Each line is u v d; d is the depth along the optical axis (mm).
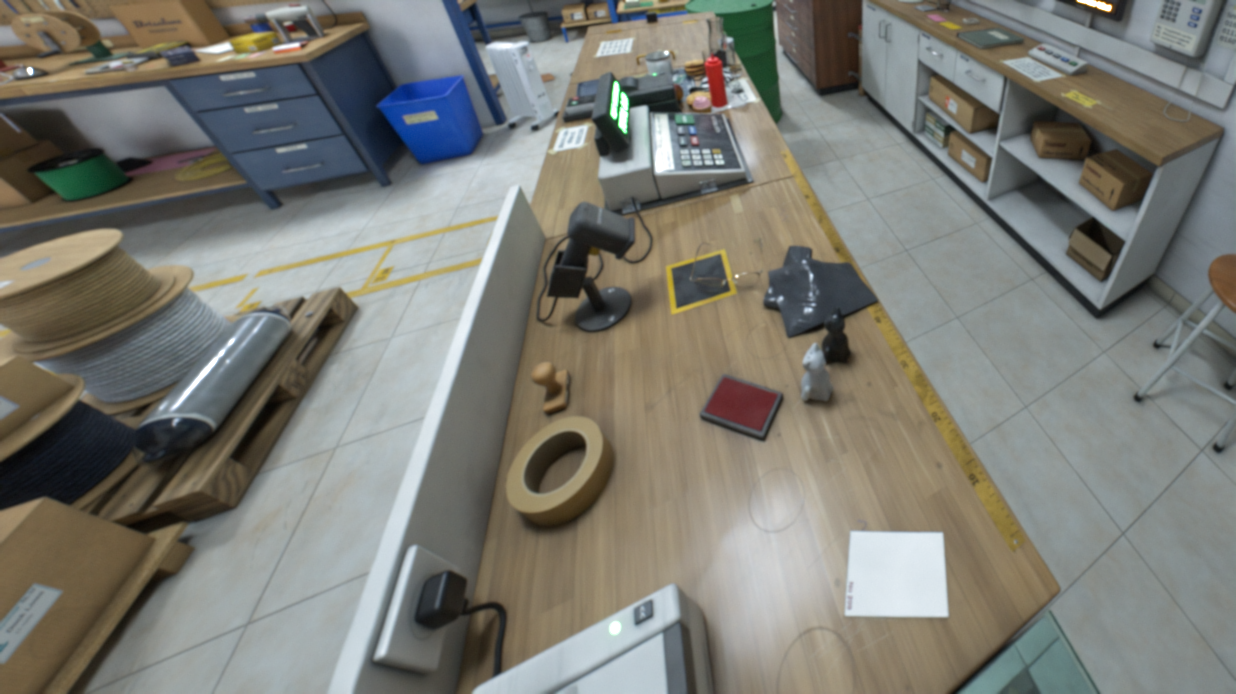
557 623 400
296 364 1303
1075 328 1784
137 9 1762
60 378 906
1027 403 1499
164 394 1133
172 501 934
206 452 1029
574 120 1344
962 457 578
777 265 881
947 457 578
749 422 593
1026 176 2434
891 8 2790
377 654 291
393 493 1107
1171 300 1882
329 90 2011
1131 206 1744
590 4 4830
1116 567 1079
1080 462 1322
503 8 4626
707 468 547
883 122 3297
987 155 2435
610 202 964
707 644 399
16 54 1693
